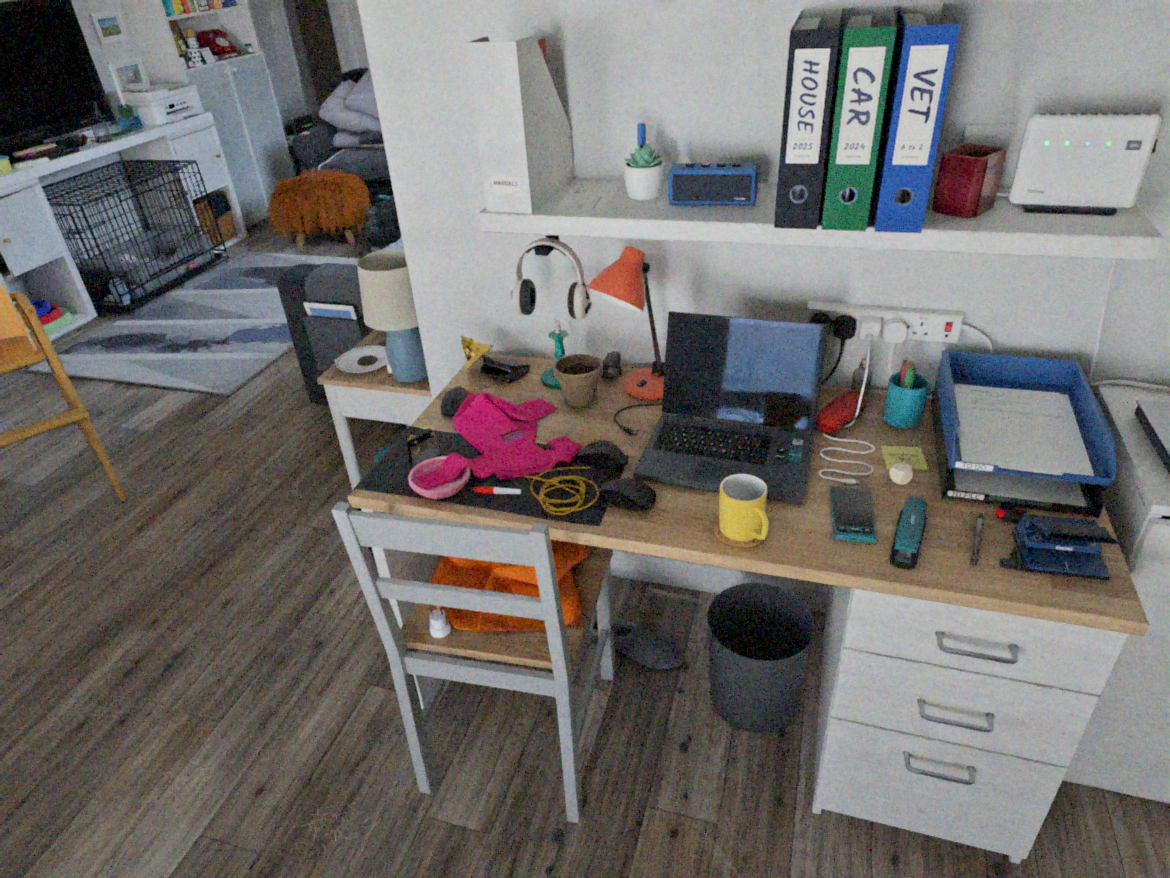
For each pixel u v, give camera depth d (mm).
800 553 1370
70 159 4105
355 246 5142
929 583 1292
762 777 1824
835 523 1414
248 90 5407
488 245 1942
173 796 1879
